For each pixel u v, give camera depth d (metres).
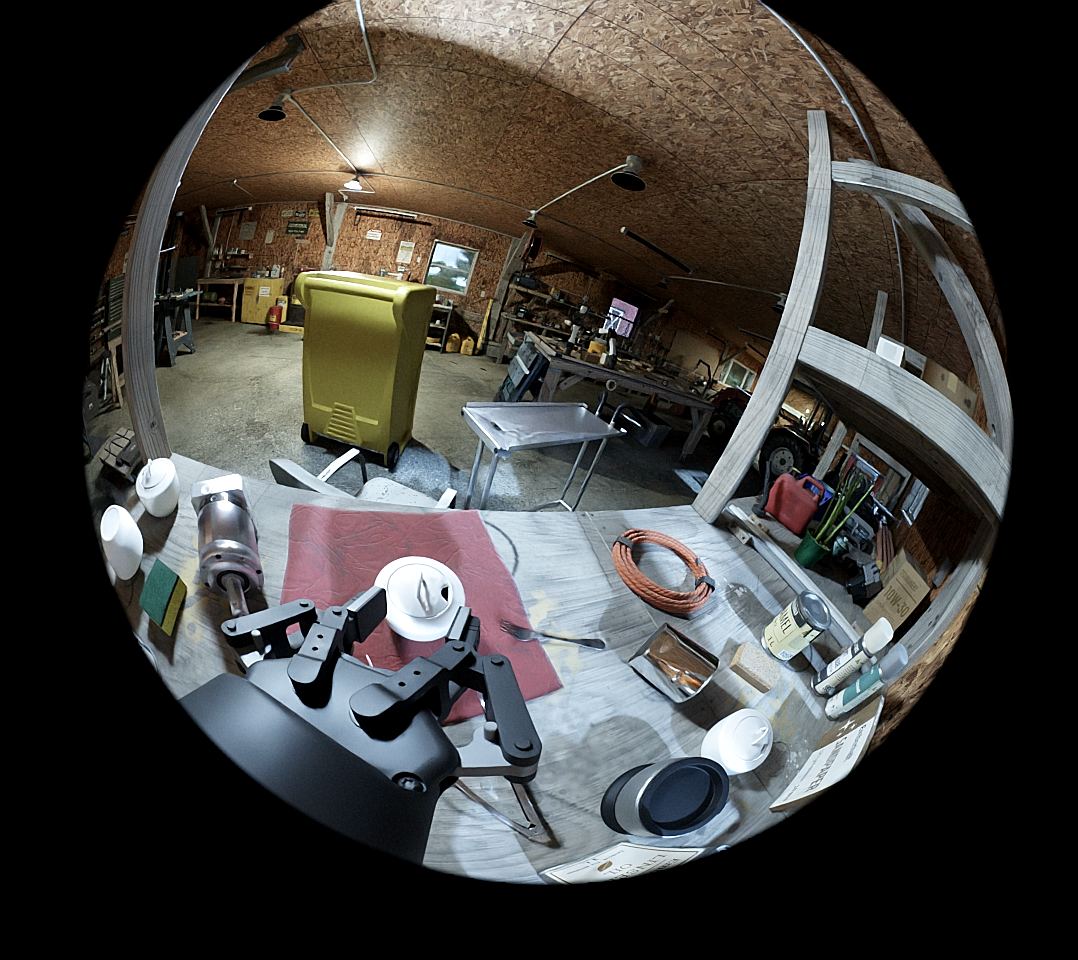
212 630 0.095
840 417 1.104
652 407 4.751
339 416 1.671
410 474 1.978
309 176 1.960
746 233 1.578
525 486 2.342
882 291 0.862
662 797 0.078
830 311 1.802
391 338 1.546
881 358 0.322
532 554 0.484
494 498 2.079
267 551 0.258
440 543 0.436
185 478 0.222
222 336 2.536
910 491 1.225
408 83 0.681
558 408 1.528
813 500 0.759
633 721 0.221
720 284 3.223
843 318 1.704
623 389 7.087
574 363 2.761
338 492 0.560
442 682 0.074
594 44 0.400
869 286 0.963
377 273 4.549
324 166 1.750
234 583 0.151
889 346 0.330
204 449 1.061
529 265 5.493
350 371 1.587
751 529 0.741
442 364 4.537
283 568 0.255
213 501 0.184
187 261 1.980
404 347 1.672
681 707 0.239
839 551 0.648
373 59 0.376
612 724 0.217
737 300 3.515
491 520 0.531
